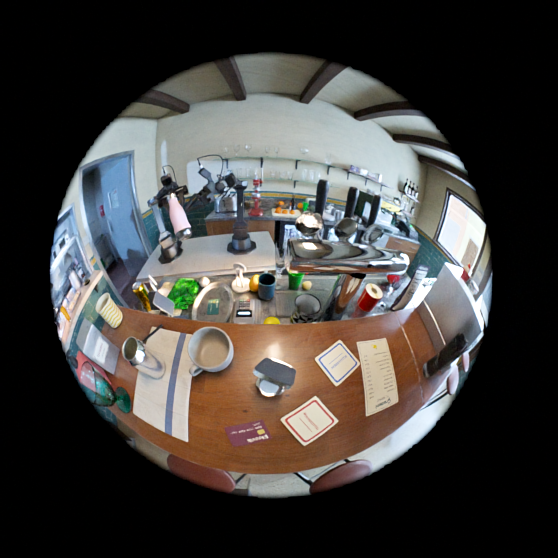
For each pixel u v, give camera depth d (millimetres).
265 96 834
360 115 790
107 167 805
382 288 766
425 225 1705
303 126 1187
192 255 932
